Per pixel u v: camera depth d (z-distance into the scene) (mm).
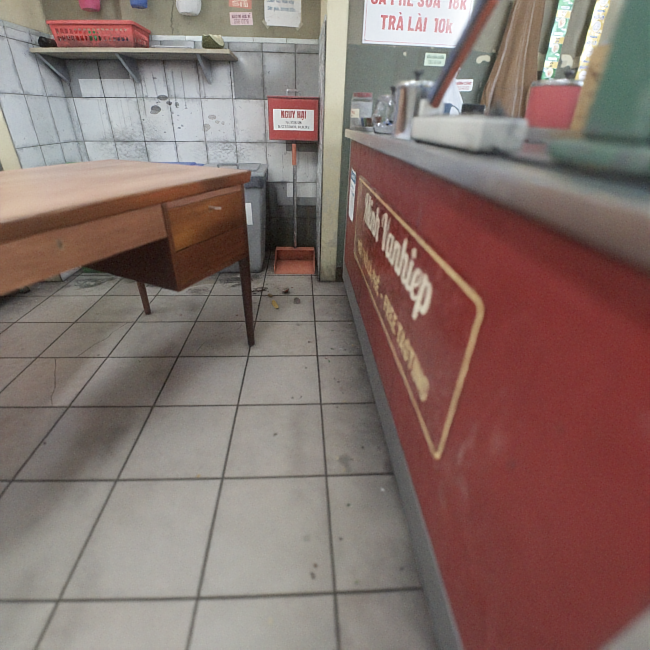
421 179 727
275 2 1973
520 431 401
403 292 862
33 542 832
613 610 273
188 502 939
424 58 1661
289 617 724
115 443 1100
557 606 336
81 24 1765
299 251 2512
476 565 499
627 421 265
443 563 617
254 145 2345
